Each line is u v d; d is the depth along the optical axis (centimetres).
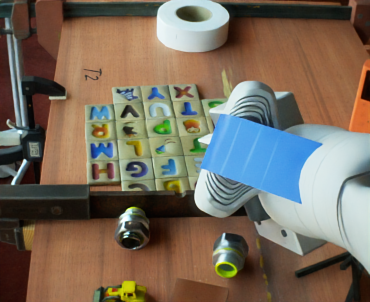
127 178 113.5
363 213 30.5
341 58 148.8
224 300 91.8
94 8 157.3
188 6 153.2
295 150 41.4
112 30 153.7
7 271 234.1
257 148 42.5
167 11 150.4
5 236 107.1
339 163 37.4
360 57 149.7
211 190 43.5
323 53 150.1
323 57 148.7
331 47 152.4
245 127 43.2
